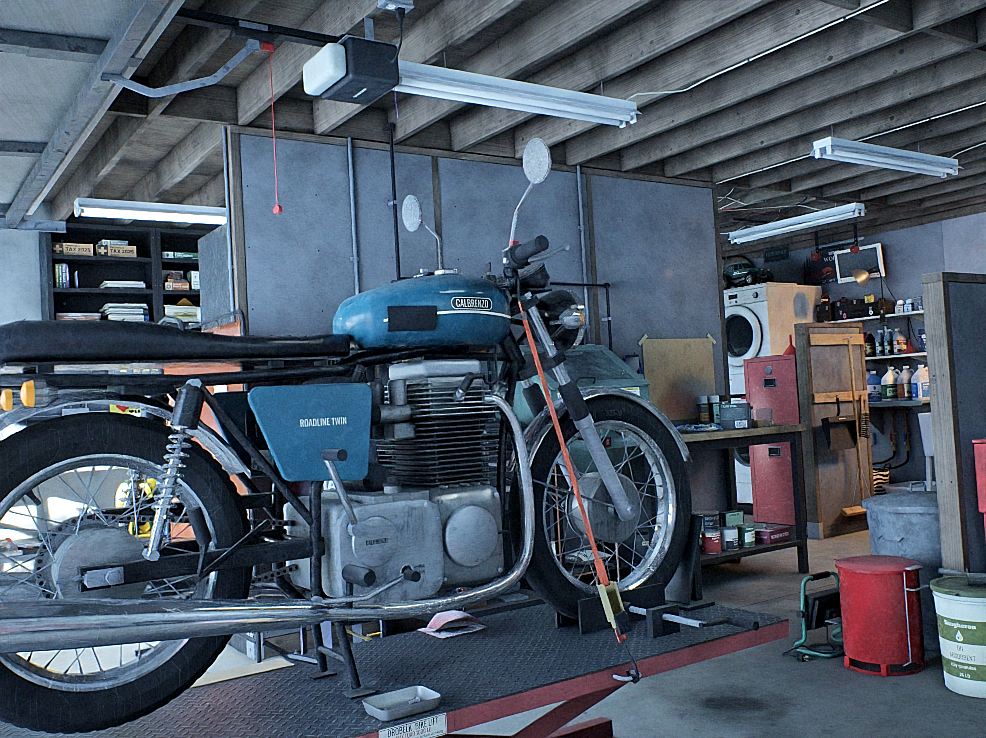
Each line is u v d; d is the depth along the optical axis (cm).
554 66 439.3
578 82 425.0
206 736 191.7
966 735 294.5
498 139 531.7
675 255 603.7
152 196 583.1
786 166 627.1
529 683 215.3
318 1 359.8
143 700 193.1
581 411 254.7
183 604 181.4
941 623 339.2
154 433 197.7
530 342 237.8
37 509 638.7
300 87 453.2
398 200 492.7
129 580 185.9
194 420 191.1
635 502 271.4
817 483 687.5
